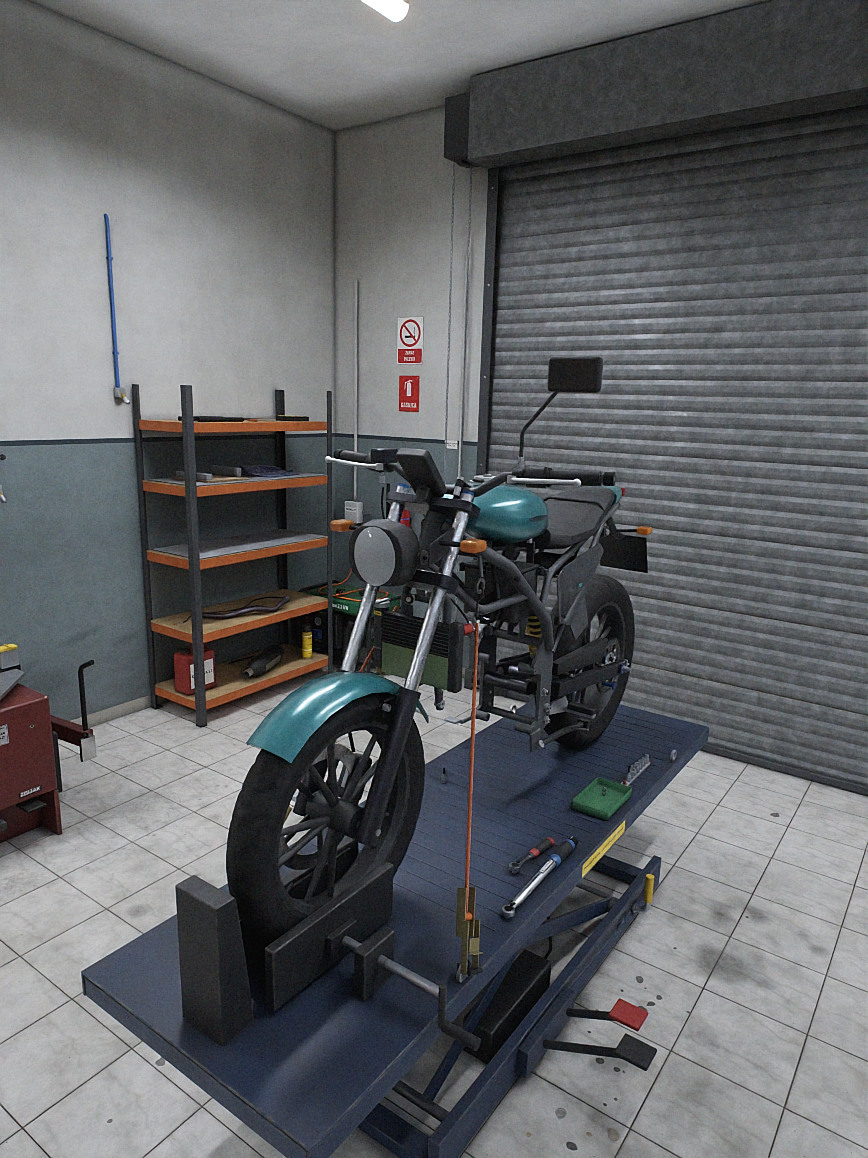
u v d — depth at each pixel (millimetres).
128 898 2769
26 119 3437
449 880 2011
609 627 2912
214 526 4633
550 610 4513
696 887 2927
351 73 4024
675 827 3341
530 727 2267
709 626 3988
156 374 4158
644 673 4228
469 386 4661
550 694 2333
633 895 2673
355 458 2070
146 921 2651
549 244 4178
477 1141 1896
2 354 3509
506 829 2259
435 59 3830
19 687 3095
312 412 5143
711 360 3791
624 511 4170
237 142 4342
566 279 4161
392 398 5010
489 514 1892
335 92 4280
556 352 4257
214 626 4259
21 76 3393
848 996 2402
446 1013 1600
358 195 4889
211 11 3415
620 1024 2268
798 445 3625
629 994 2384
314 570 5397
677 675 4126
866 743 3641
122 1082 2030
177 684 4304
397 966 1589
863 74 3030
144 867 2952
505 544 2021
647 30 3474
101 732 4110
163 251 4078
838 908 2827
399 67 3935
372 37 3617
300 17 3446
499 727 2968
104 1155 1835
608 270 4018
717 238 3687
